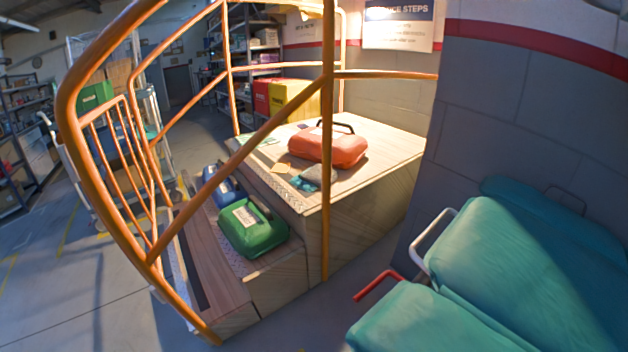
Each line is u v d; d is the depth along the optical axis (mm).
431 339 182
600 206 312
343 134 1075
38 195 1463
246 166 1170
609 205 289
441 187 751
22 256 734
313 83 525
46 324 477
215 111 4264
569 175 380
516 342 163
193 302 736
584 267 206
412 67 1310
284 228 820
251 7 2161
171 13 3984
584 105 299
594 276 187
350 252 1115
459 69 550
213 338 665
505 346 154
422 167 792
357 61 1649
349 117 1810
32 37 1665
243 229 771
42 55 2081
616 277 169
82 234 1120
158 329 723
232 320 729
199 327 592
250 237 744
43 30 1822
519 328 176
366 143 1100
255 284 728
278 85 1863
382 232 1291
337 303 948
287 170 1000
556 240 274
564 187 398
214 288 809
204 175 1177
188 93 5372
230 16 2519
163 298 497
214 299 764
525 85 415
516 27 367
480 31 450
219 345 706
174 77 4897
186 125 3470
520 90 431
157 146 1993
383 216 1191
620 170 251
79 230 1148
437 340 180
